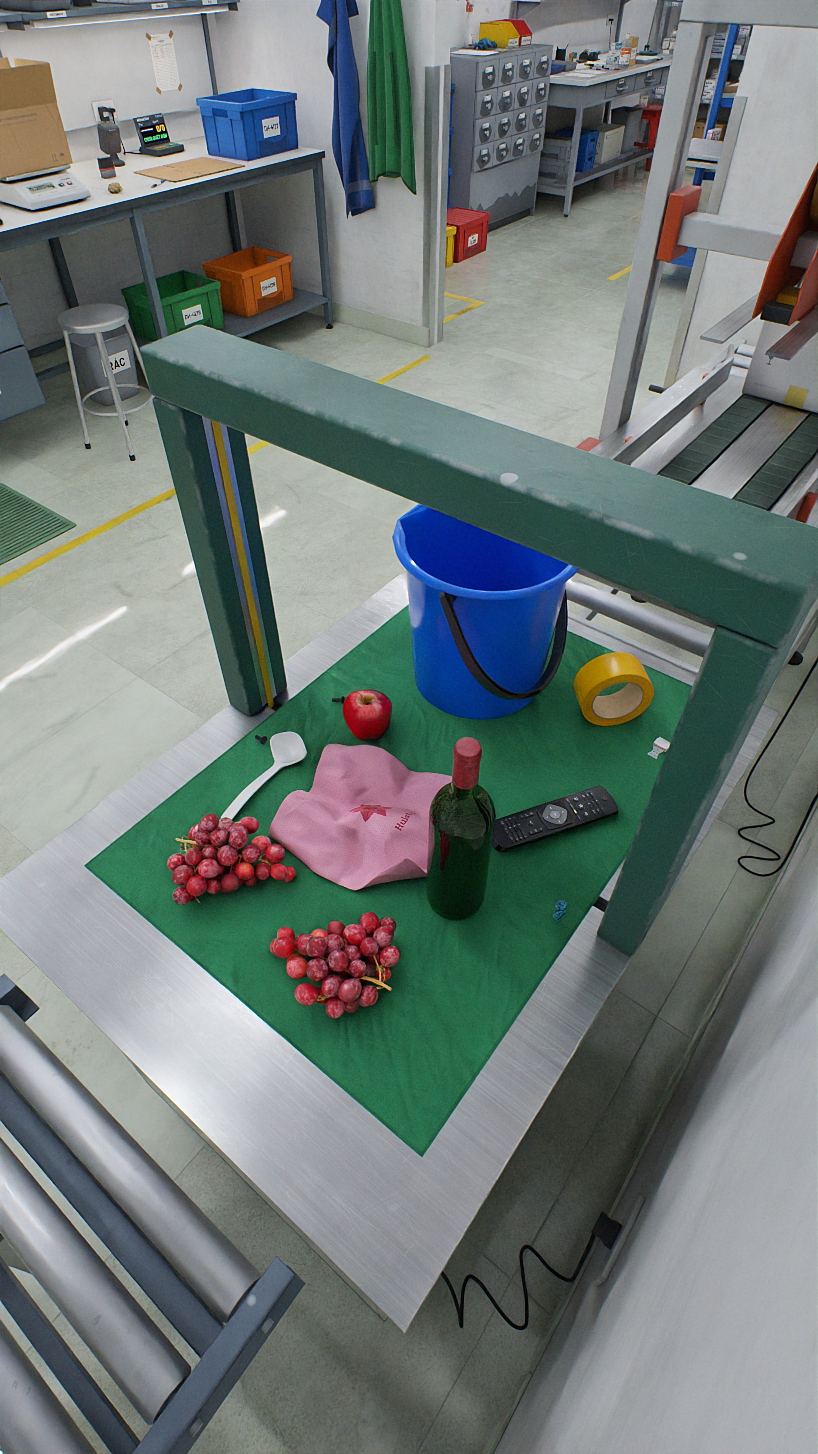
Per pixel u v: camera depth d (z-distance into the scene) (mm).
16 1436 642
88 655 2470
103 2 3357
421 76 3415
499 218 5778
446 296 4815
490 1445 1127
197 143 3953
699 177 4940
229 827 988
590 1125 1501
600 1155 1465
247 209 4461
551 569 1160
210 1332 729
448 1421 1206
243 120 3531
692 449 1794
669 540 552
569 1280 1270
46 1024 1643
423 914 957
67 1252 730
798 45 2593
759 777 2108
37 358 3926
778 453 1780
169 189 3278
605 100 5774
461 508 656
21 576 2770
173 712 2290
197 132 4064
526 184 5853
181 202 3372
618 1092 1543
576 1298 1177
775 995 935
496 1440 1118
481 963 912
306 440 728
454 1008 874
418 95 3473
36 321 3847
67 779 2113
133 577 2763
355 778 1081
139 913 960
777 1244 440
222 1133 791
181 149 3794
